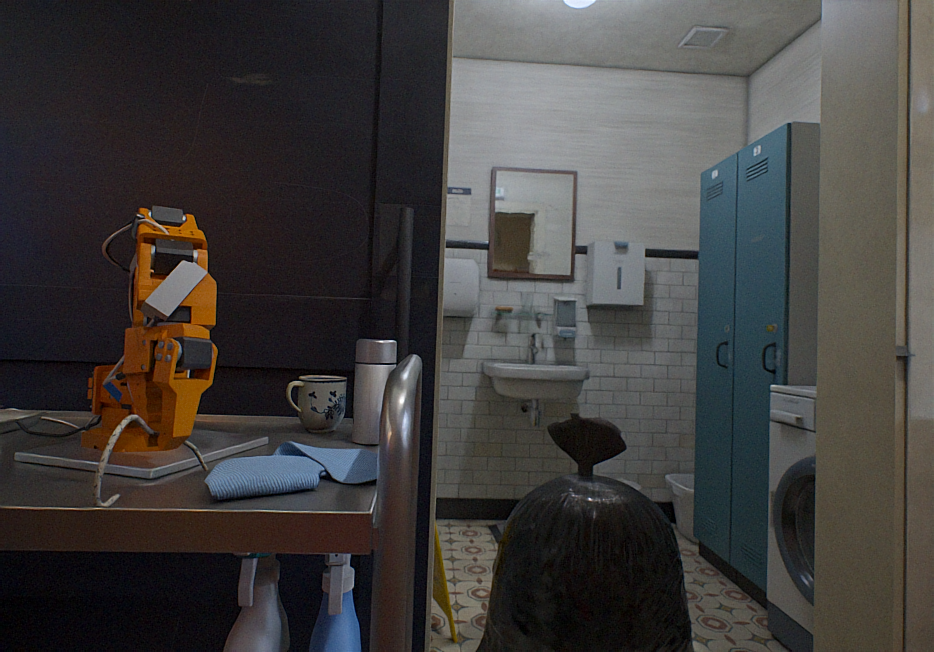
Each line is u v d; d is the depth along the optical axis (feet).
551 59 9.387
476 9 8.021
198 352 1.428
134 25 2.846
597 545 4.509
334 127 2.892
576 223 9.482
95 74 2.826
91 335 2.752
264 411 2.822
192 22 2.865
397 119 2.881
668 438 9.453
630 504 4.669
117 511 1.190
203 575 2.777
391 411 1.269
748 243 6.895
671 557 4.632
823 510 3.736
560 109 9.531
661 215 9.578
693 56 9.121
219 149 2.852
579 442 4.894
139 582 2.757
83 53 2.826
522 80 9.507
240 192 2.851
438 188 2.882
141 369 1.415
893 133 3.279
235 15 2.880
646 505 4.752
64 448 1.709
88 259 2.794
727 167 7.463
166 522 1.196
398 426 1.254
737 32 8.372
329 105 2.894
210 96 2.858
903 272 3.224
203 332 1.461
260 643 1.845
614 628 4.360
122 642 2.743
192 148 2.844
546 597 4.510
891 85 3.307
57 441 1.934
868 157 3.462
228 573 2.785
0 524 1.175
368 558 2.798
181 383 1.395
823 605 3.702
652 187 9.585
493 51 9.191
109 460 1.581
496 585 4.816
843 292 3.629
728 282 7.327
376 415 2.052
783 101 8.741
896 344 3.207
